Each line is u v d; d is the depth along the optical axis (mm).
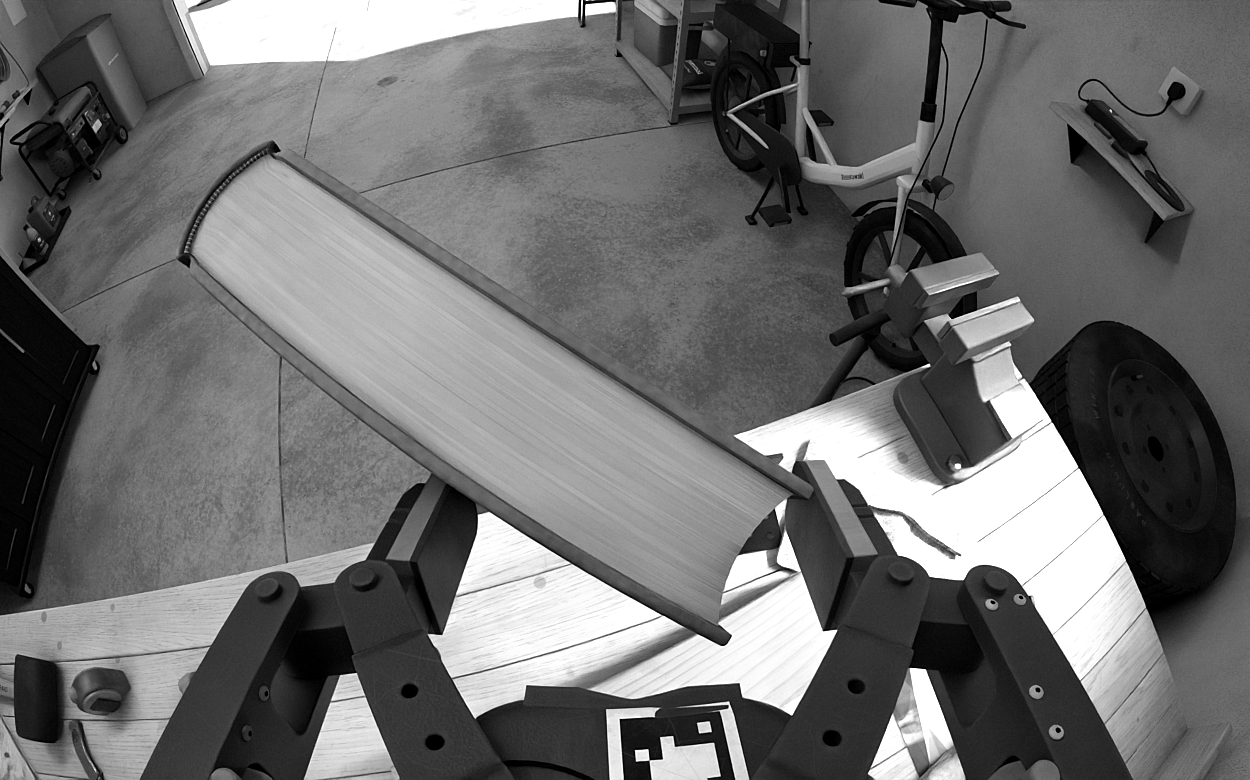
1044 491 483
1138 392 796
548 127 2307
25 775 205
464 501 120
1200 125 645
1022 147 1187
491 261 1830
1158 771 279
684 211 2009
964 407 476
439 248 107
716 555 106
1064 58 936
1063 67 951
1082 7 812
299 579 411
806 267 1879
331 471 1380
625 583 99
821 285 1835
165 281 1759
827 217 2044
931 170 1573
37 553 1064
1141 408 785
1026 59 1051
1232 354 707
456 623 406
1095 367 786
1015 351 1436
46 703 254
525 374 108
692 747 56
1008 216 1323
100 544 1143
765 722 59
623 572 102
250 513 1284
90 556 1113
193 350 1576
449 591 105
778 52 1556
